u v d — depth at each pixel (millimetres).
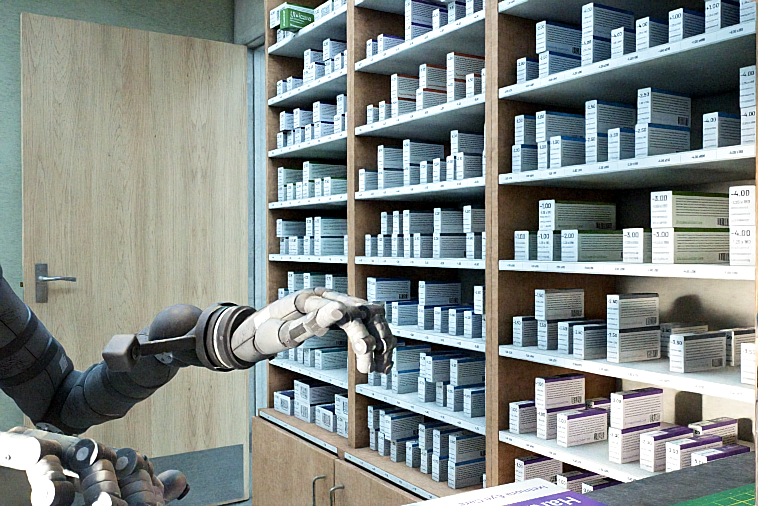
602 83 1263
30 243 2851
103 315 2998
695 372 1098
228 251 3280
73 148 2932
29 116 2846
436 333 1587
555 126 1338
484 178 1426
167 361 721
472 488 1555
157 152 3109
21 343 790
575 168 1228
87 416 831
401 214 1742
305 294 624
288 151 2184
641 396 1211
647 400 1219
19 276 3005
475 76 1500
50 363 827
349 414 1881
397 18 1914
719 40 1005
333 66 2019
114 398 794
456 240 1619
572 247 1264
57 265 2903
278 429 2144
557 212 1311
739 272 983
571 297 1360
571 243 1266
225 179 3270
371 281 1790
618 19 1258
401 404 1679
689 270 1047
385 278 1794
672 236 1097
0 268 765
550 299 1333
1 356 783
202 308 3218
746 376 1009
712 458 1039
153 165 3101
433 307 1657
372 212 1880
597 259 1278
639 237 1155
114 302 3020
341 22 1985
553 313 1337
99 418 834
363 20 1862
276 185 2326
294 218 2360
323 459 1896
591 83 1262
